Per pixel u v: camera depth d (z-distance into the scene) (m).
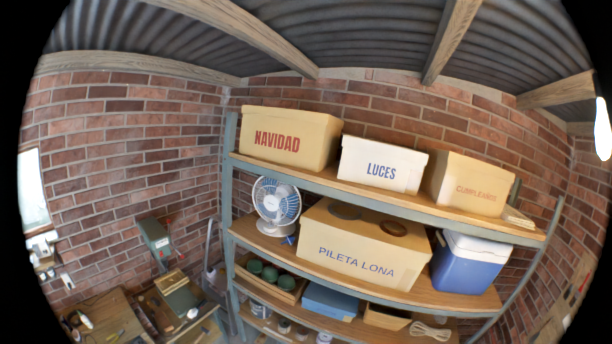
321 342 0.849
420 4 0.287
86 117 0.354
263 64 0.909
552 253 0.353
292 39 0.636
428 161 0.672
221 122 1.275
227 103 1.226
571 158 0.305
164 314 0.656
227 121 0.718
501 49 0.292
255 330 1.328
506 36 0.223
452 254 0.545
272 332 0.917
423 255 0.534
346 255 0.653
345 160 0.604
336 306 0.769
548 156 0.447
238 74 1.077
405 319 0.637
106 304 0.347
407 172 0.564
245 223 0.911
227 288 1.134
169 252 0.759
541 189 0.490
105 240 0.513
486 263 0.466
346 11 0.410
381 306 0.863
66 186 0.273
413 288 0.596
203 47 0.634
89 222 0.417
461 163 0.454
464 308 0.436
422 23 0.383
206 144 1.190
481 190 0.443
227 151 0.740
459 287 0.523
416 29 0.413
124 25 0.230
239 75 1.138
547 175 0.459
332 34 0.575
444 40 0.329
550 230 0.250
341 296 0.840
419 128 0.790
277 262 0.729
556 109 0.319
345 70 0.888
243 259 1.022
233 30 0.402
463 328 0.745
